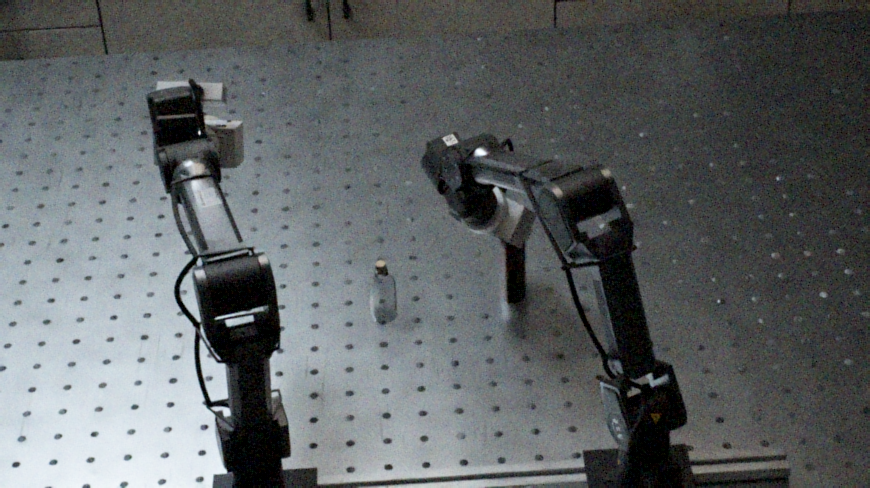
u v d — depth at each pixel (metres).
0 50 3.284
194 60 3.041
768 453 2.124
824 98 2.852
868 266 2.482
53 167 2.782
